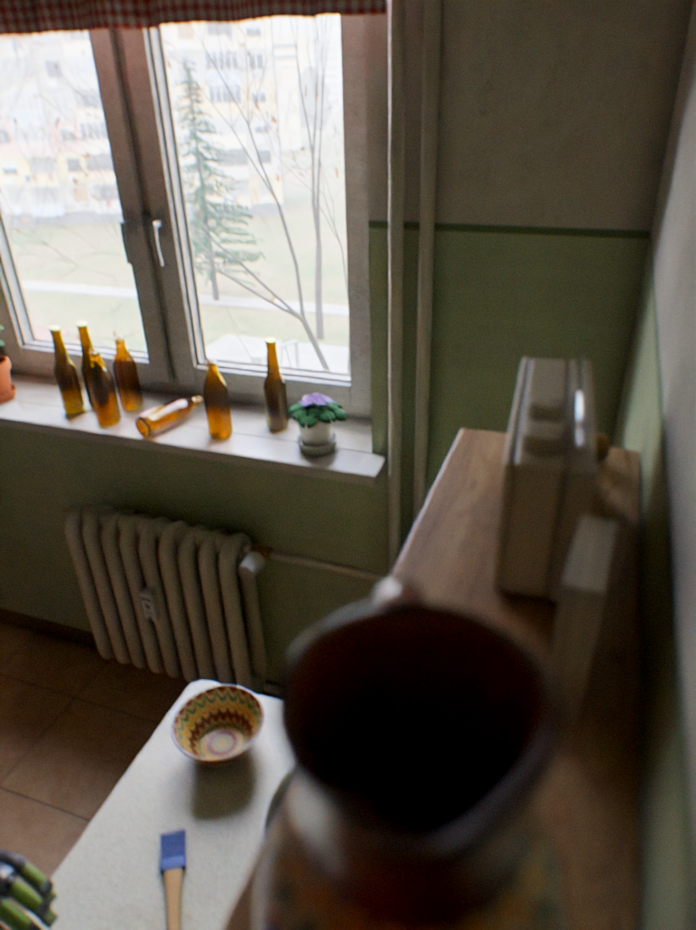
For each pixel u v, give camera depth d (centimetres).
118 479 196.7
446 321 140.7
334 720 23.2
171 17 118.5
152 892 94.2
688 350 48.8
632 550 57.7
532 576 51.6
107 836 101.4
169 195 164.7
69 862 98.2
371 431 159.8
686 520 38.8
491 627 22.1
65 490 207.0
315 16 115.2
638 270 123.8
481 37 115.0
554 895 21.8
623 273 124.9
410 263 137.5
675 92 109.5
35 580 234.9
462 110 121.2
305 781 17.6
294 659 21.2
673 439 49.4
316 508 176.5
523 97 117.0
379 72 122.8
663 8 105.0
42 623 244.3
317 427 157.8
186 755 105.5
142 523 184.1
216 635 187.2
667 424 54.2
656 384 67.9
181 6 117.0
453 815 29.9
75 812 186.3
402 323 144.2
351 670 23.1
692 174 64.9
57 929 90.5
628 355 130.0
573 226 124.0
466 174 126.0
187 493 189.9
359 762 28.0
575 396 56.8
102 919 91.4
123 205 169.7
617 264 124.5
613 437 138.6
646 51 108.3
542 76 114.6
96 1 120.0
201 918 91.1
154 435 173.9
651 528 54.0
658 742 36.7
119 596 193.7
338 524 176.5
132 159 163.7
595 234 123.3
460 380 145.9
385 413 156.0
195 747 112.3
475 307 137.2
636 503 63.8
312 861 20.4
